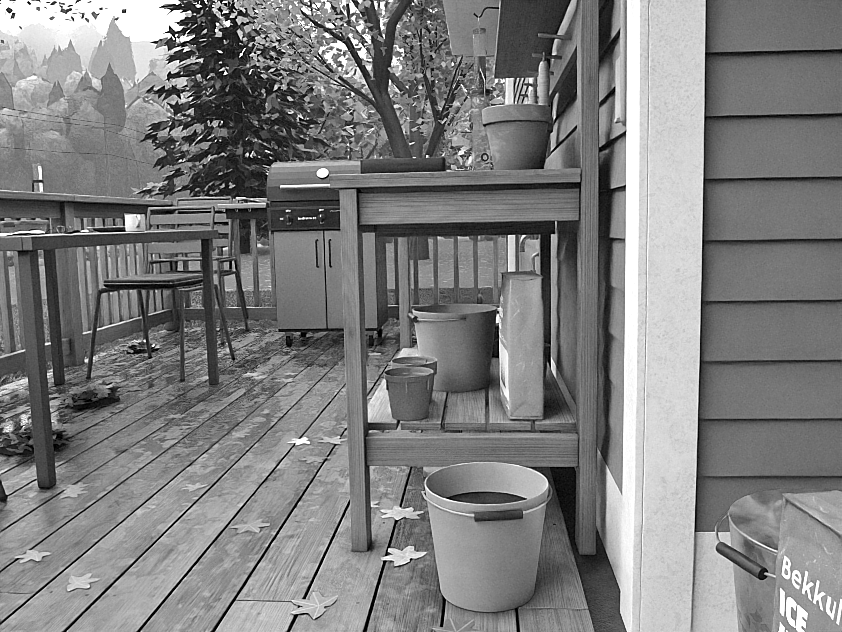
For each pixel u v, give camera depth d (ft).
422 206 5.347
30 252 6.853
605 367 5.510
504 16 6.189
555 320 9.435
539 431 8.785
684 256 4.035
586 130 5.142
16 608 4.848
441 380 6.723
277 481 7.242
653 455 4.178
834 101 3.932
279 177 14.760
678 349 4.097
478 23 21.607
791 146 3.987
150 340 15.243
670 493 4.196
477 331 6.629
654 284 4.066
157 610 4.861
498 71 8.488
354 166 14.795
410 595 4.963
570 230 7.571
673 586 4.259
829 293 4.050
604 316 5.552
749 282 4.084
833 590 2.473
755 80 3.964
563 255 8.297
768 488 4.225
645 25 3.910
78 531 6.100
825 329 4.087
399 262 9.048
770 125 3.994
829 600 2.486
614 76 4.994
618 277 4.960
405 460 5.581
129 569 5.404
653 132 3.972
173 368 13.175
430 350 6.715
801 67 3.942
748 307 4.119
